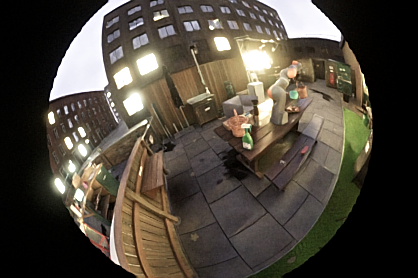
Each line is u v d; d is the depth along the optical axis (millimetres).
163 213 897
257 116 1135
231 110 2435
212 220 997
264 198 1036
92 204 517
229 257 460
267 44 3690
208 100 3207
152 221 682
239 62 3712
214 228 886
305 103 1239
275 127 1065
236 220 913
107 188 1192
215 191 1400
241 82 4096
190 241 746
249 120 1384
